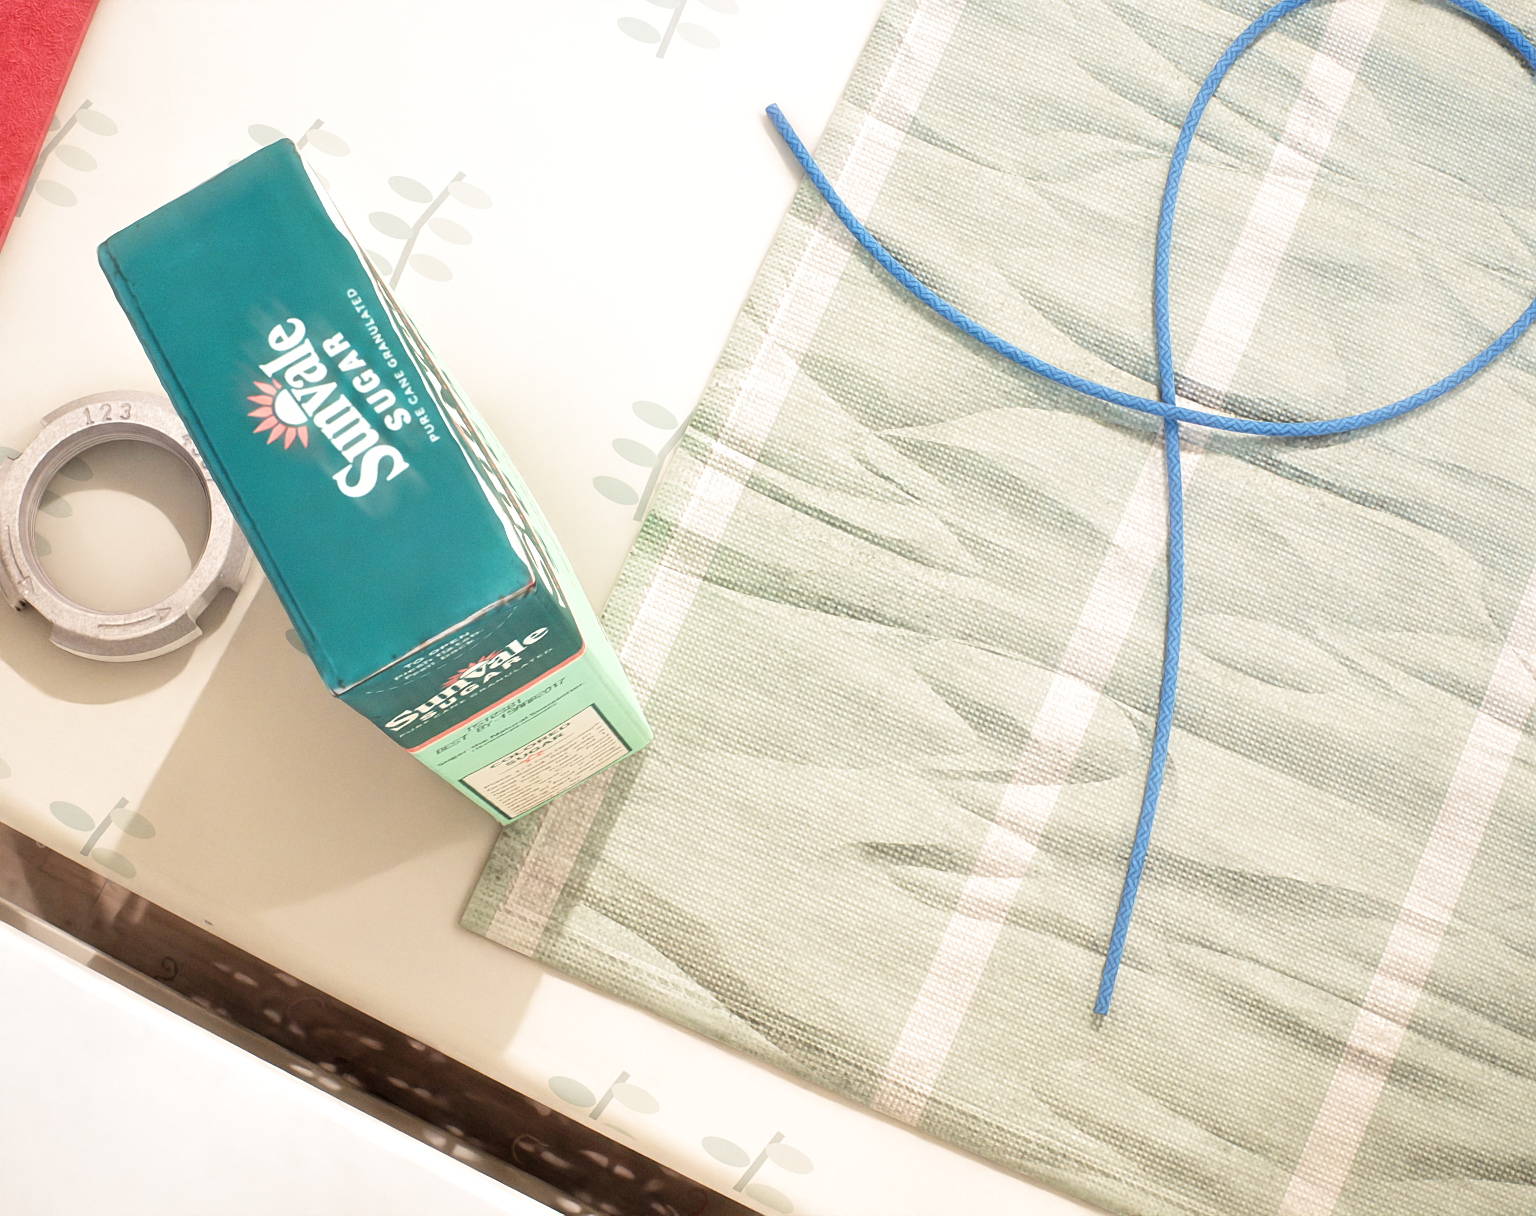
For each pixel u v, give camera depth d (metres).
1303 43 0.697
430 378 0.524
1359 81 0.696
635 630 0.668
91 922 1.549
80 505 0.673
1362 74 0.696
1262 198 0.690
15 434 0.676
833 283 0.684
